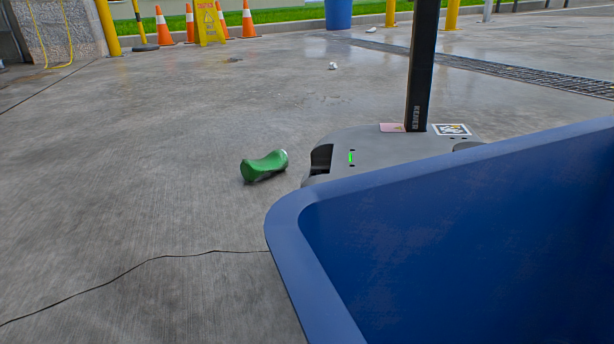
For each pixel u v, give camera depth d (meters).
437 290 0.296
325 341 0.128
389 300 0.279
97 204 0.771
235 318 0.466
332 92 1.552
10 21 3.393
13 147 1.156
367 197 0.230
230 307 0.484
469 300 0.319
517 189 0.282
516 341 0.382
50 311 0.499
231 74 2.119
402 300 0.285
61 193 0.831
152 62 2.849
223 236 0.634
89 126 1.319
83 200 0.792
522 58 1.996
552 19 3.961
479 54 2.209
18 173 0.957
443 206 0.259
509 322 0.360
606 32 2.718
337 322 0.135
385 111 1.251
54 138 1.214
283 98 1.511
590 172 0.308
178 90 1.800
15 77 2.587
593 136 0.290
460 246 0.284
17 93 2.012
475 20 4.512
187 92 1.744
